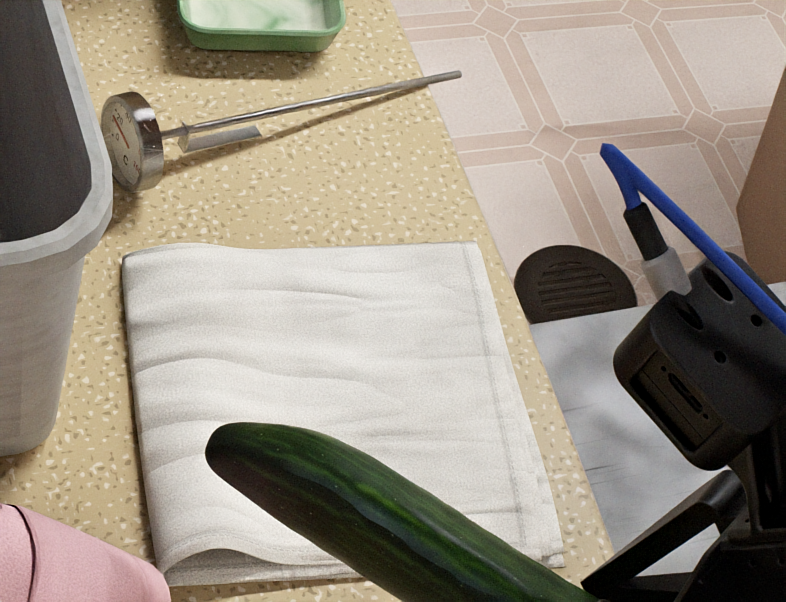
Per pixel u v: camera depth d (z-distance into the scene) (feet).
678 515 1.820
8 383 2.351
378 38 3.103
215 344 2.615
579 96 7.141
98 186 2.157
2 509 2.172
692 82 7.215
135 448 2.548
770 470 1.528
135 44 3.084
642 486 3.038
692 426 1.518
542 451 2.542
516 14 7.459
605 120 7.054
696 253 6.597
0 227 2.781
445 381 2.602
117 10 3.141
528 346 2.666
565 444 2.549
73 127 2.248
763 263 6.362
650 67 7.267
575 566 2.415
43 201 2.470
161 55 3.067
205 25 3.095
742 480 1.525
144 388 2.583
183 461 2.475
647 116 7.075
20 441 2.486
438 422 2.556
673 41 7.379
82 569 2.172
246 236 2.805
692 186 6.825
